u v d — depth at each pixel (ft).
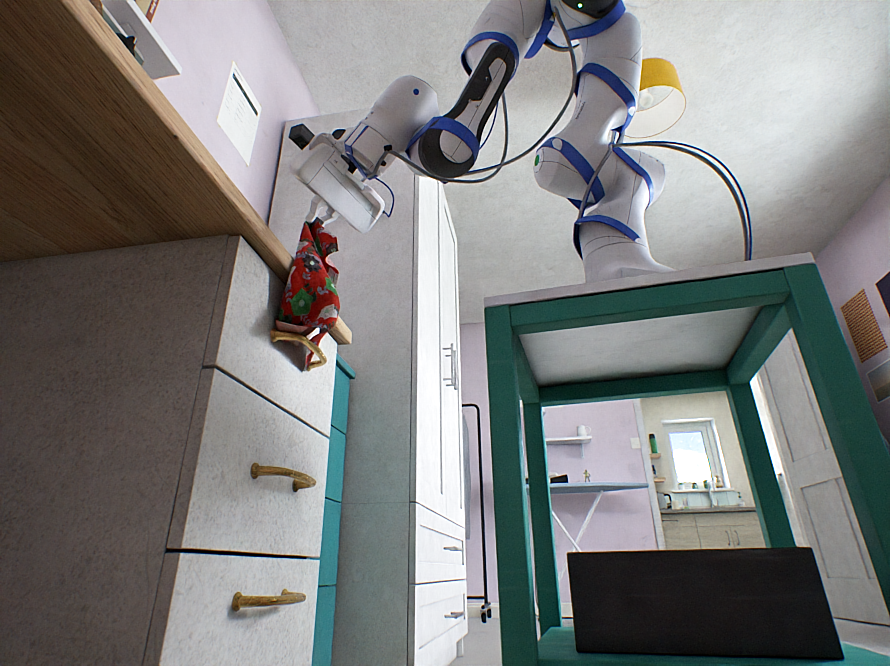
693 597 1.813
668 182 10.253
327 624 4.026
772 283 2.002
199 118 5.164
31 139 1.794
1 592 1.776
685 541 18.646
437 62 7.798
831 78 8.067
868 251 10.855
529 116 8.747
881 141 9.271
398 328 5.391
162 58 3.603
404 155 3.144
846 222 11.458
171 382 2.022
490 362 2.186
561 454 13.867
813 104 8.522
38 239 2.333
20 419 2.074
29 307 2.331
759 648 1.705
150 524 1.786
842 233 11.664
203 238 2.321
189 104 5.016
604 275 2.714
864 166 9.852
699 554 1.861
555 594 2.773
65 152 1.851
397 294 5.571
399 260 5.757
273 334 2.495
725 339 2.645
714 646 1.739
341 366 4.782
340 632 4.257
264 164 6.484
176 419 1.947
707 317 2.412
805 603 1.720
